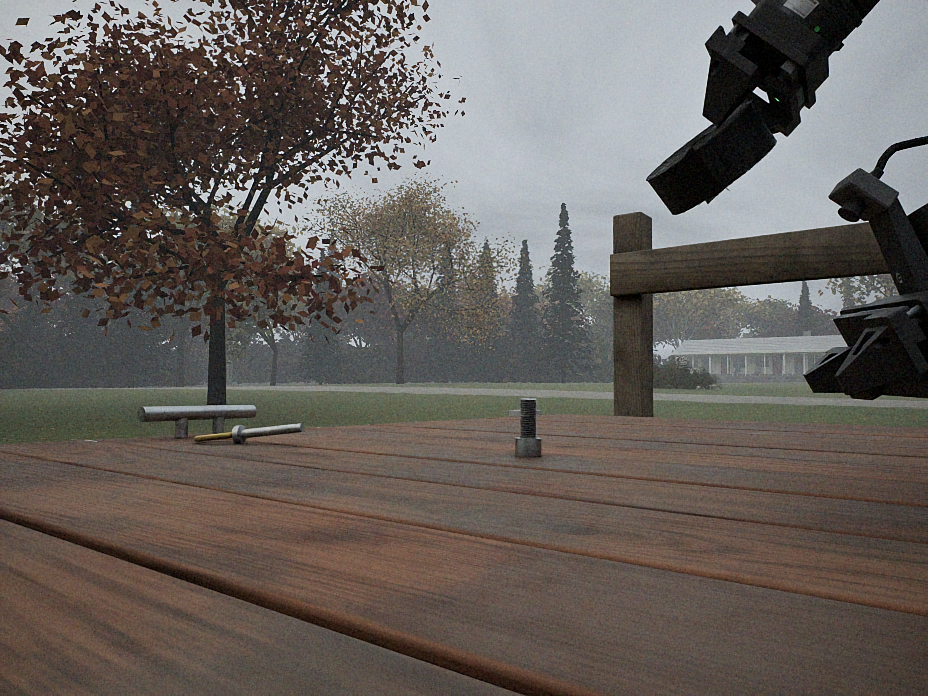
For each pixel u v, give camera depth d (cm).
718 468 65.5
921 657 19.5
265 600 25.3
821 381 53.5
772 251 186.2
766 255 187.1
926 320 46.6
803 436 113.1
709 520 39.8
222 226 4961.4
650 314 218.4
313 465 65.7
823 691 17.3
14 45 1069.2
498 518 39.8
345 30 1355.8
